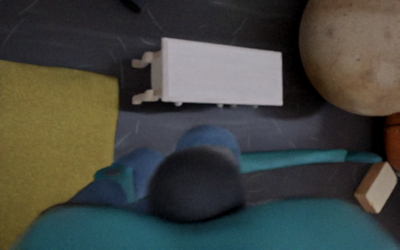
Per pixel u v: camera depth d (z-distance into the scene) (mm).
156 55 255
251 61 269
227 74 259
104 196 124
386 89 307
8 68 240
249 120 345
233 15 341
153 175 59
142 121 295
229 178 56
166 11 308
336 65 305
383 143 411
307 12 327
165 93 237
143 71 297
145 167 144
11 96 236
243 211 52
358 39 294
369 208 409
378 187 407
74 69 268
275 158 325
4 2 251
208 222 51
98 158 269
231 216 51
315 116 386
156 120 301
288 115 368
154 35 302
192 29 320
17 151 245
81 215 52
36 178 251
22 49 255
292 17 375
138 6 283
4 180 242
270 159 323
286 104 368
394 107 327
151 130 298
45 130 251
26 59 256
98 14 281
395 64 297
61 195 258
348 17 296
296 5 378
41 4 262
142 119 295
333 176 396
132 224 50
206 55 251
